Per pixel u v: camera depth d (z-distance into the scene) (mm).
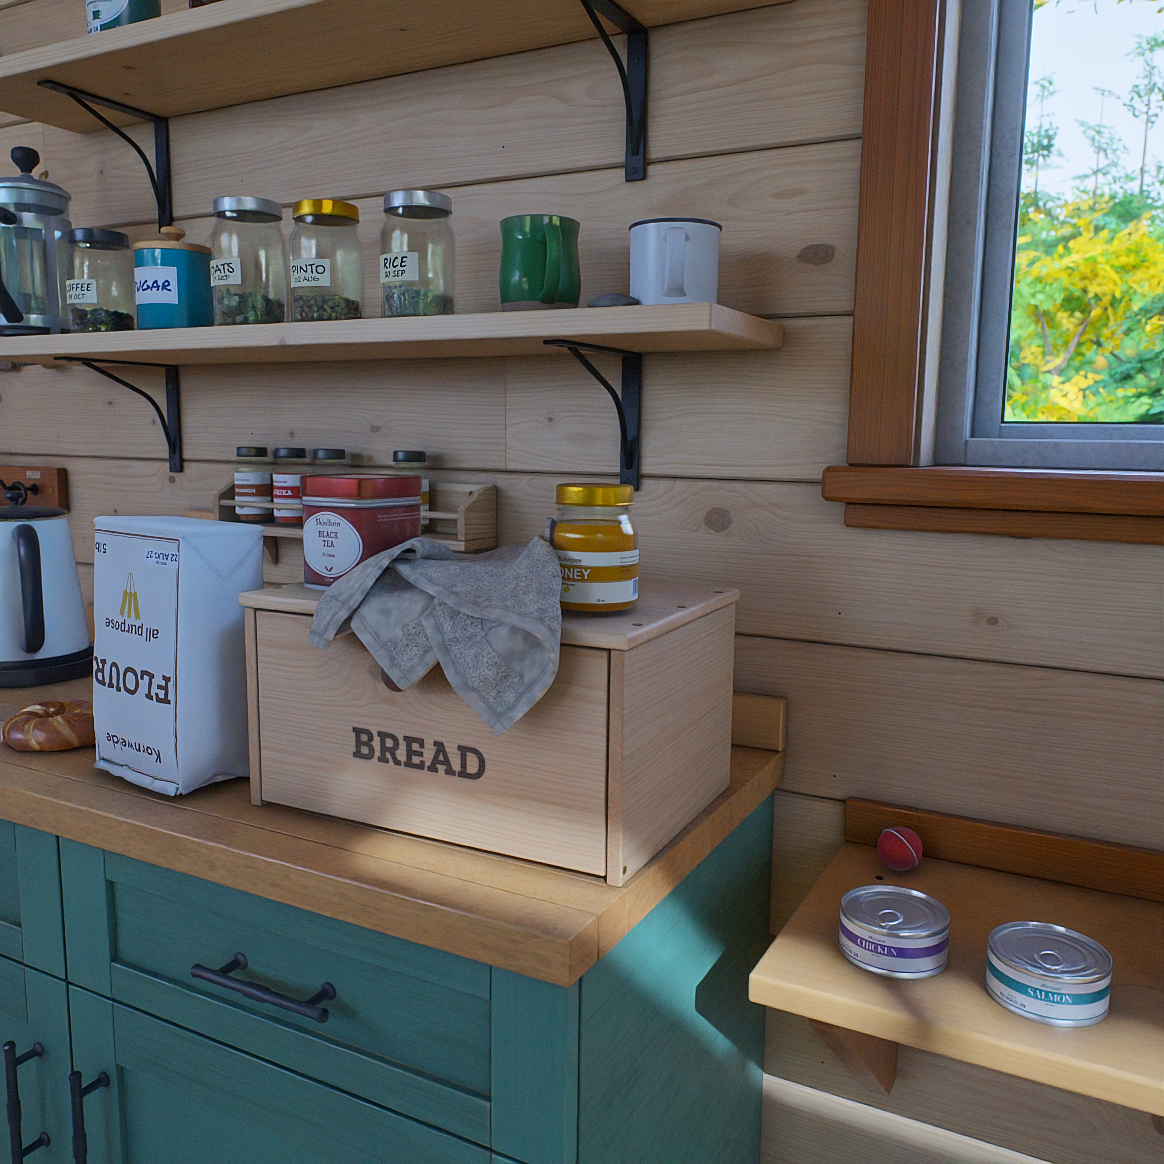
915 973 793
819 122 1001
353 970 803
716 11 1021
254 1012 857
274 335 1088
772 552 1076
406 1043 786
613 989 766
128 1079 955
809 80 1001
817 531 1051
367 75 1220
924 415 995
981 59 1004
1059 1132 1009
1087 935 866
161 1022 911
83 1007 961
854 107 985
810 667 1071
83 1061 971
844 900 848
